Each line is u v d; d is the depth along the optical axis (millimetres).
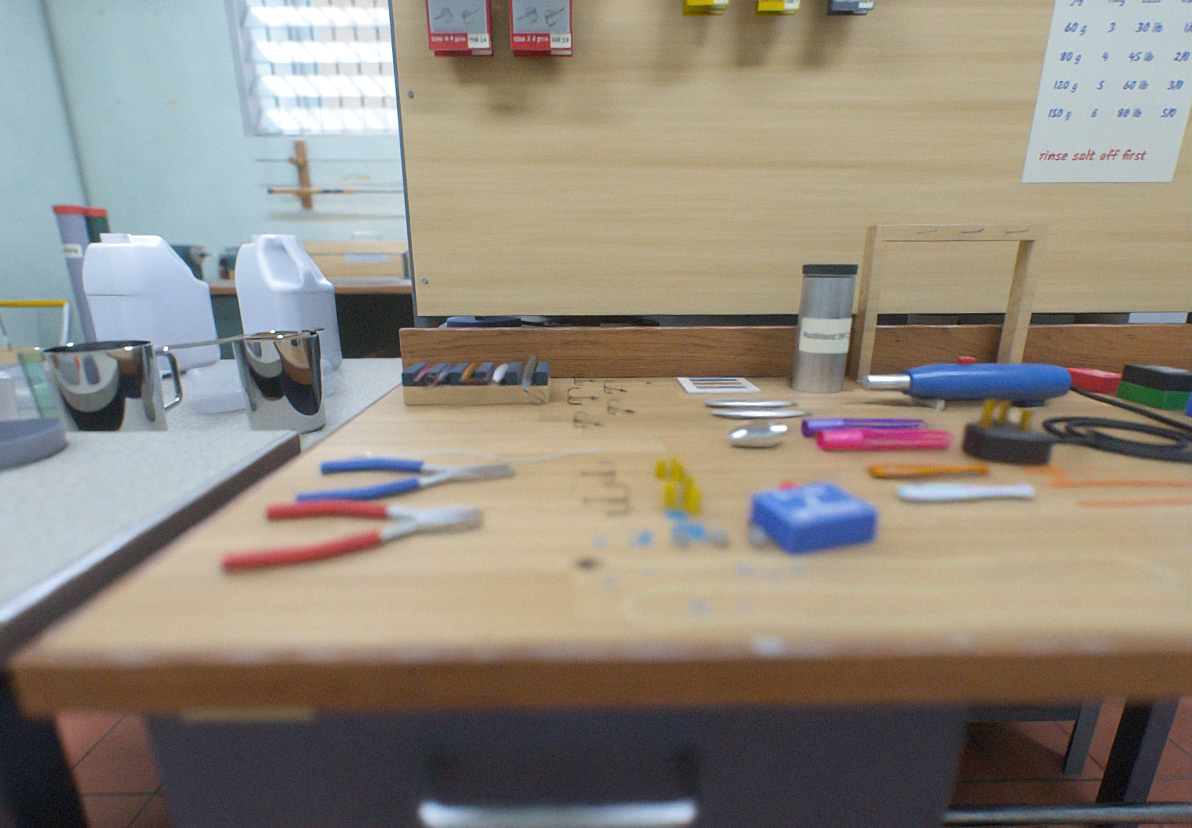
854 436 458
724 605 258
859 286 777
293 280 1009
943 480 401
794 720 275
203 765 277
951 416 561
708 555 302
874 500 369
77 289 2257
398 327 2898
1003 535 322
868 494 378
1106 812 810
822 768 283
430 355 734
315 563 295
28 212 2449
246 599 264
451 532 328
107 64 2588
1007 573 283
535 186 737
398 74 701
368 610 256
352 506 345
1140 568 287
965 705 274
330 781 281
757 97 712
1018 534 323
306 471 423
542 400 570
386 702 233
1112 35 699
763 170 735
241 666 227
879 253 674
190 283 1073
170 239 2794
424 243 754
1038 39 699
